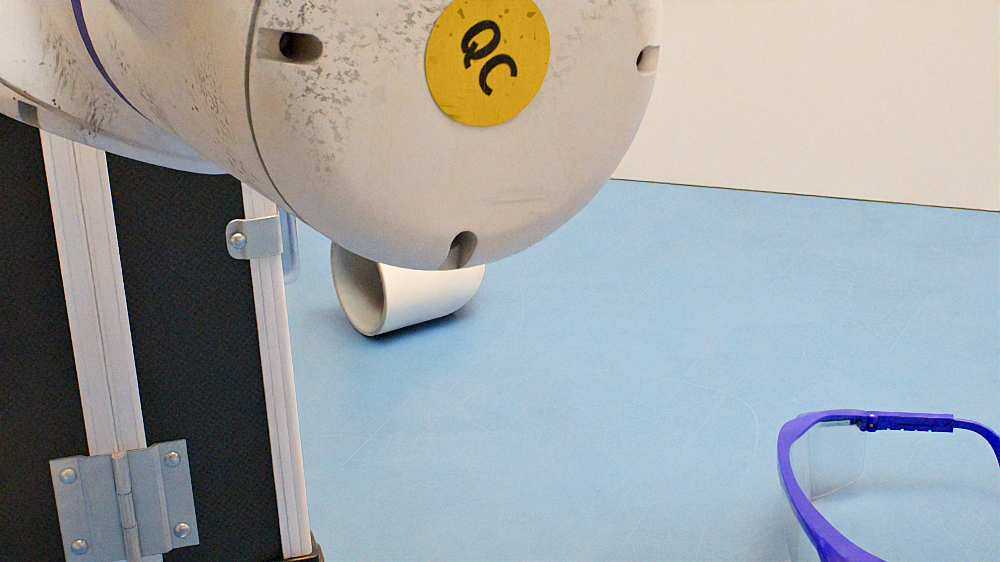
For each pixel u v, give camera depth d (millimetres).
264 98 351
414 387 1023
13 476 728
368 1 350
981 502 867
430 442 957
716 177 1316
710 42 1279
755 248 1200
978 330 1057
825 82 1256
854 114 1256
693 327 1082
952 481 888
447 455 942
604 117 388
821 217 1249
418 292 1069
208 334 727
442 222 375
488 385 1020
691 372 1023
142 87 423
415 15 356
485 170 376
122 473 730
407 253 375
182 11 376
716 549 839
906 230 1217
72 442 729
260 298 725
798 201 1282
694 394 996
